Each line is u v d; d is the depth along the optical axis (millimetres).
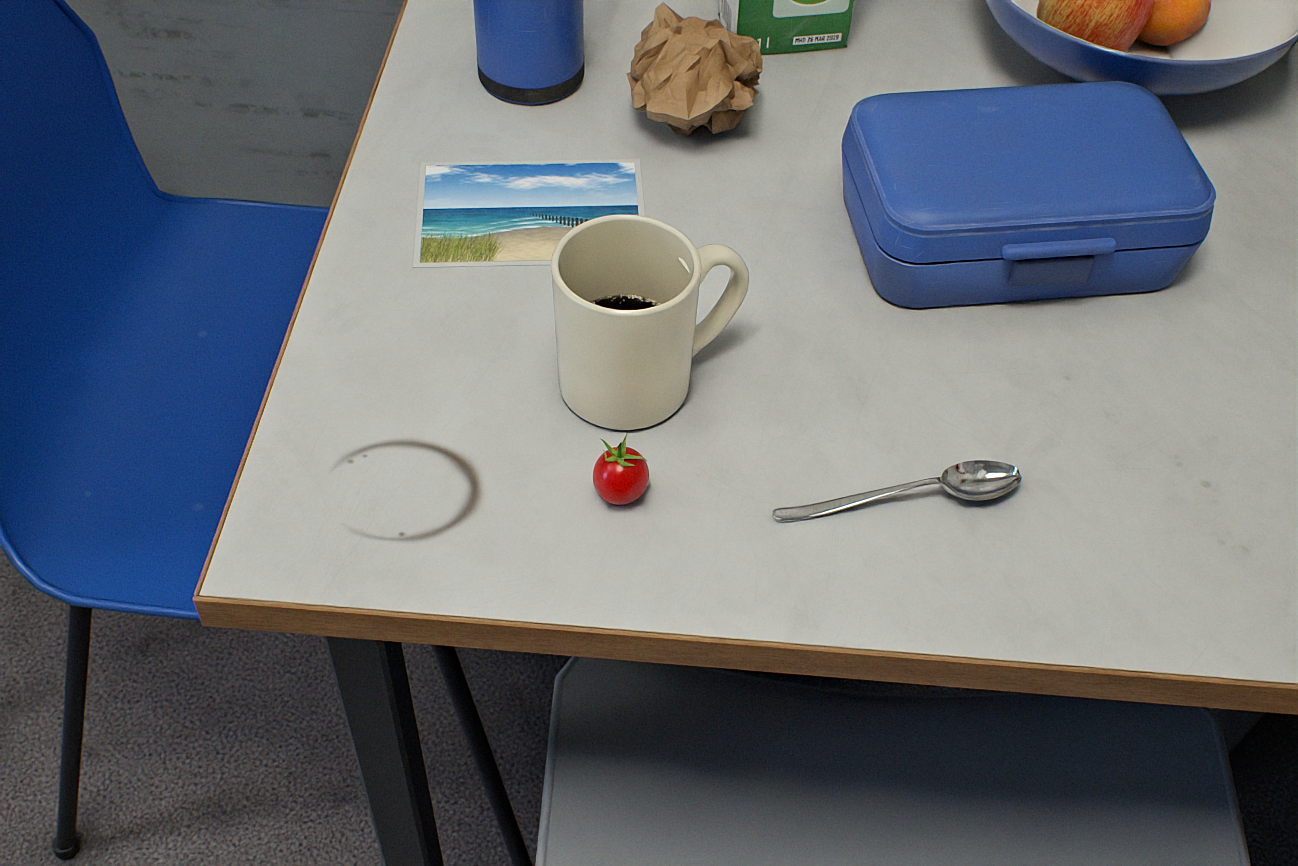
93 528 1088
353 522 754
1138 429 816
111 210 1233
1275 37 1003
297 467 778
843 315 871
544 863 909
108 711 1504
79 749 1278
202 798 1442
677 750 979
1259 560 756
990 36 1079
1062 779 977
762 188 950
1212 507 780
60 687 1521
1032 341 861
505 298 871
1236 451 807
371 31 1306
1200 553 758
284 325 1258
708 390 826
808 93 1023
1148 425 819
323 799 1446
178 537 1091
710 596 730
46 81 1146
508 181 945
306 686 1532
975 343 859
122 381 1195
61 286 1178
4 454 1072
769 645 712
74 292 1191
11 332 1116
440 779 1465
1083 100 901
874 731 1007
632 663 1024
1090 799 966
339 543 745
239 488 767
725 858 936
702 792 962
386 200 929
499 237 907
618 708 992
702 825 948
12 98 1110
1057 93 905
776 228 923
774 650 714
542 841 917
